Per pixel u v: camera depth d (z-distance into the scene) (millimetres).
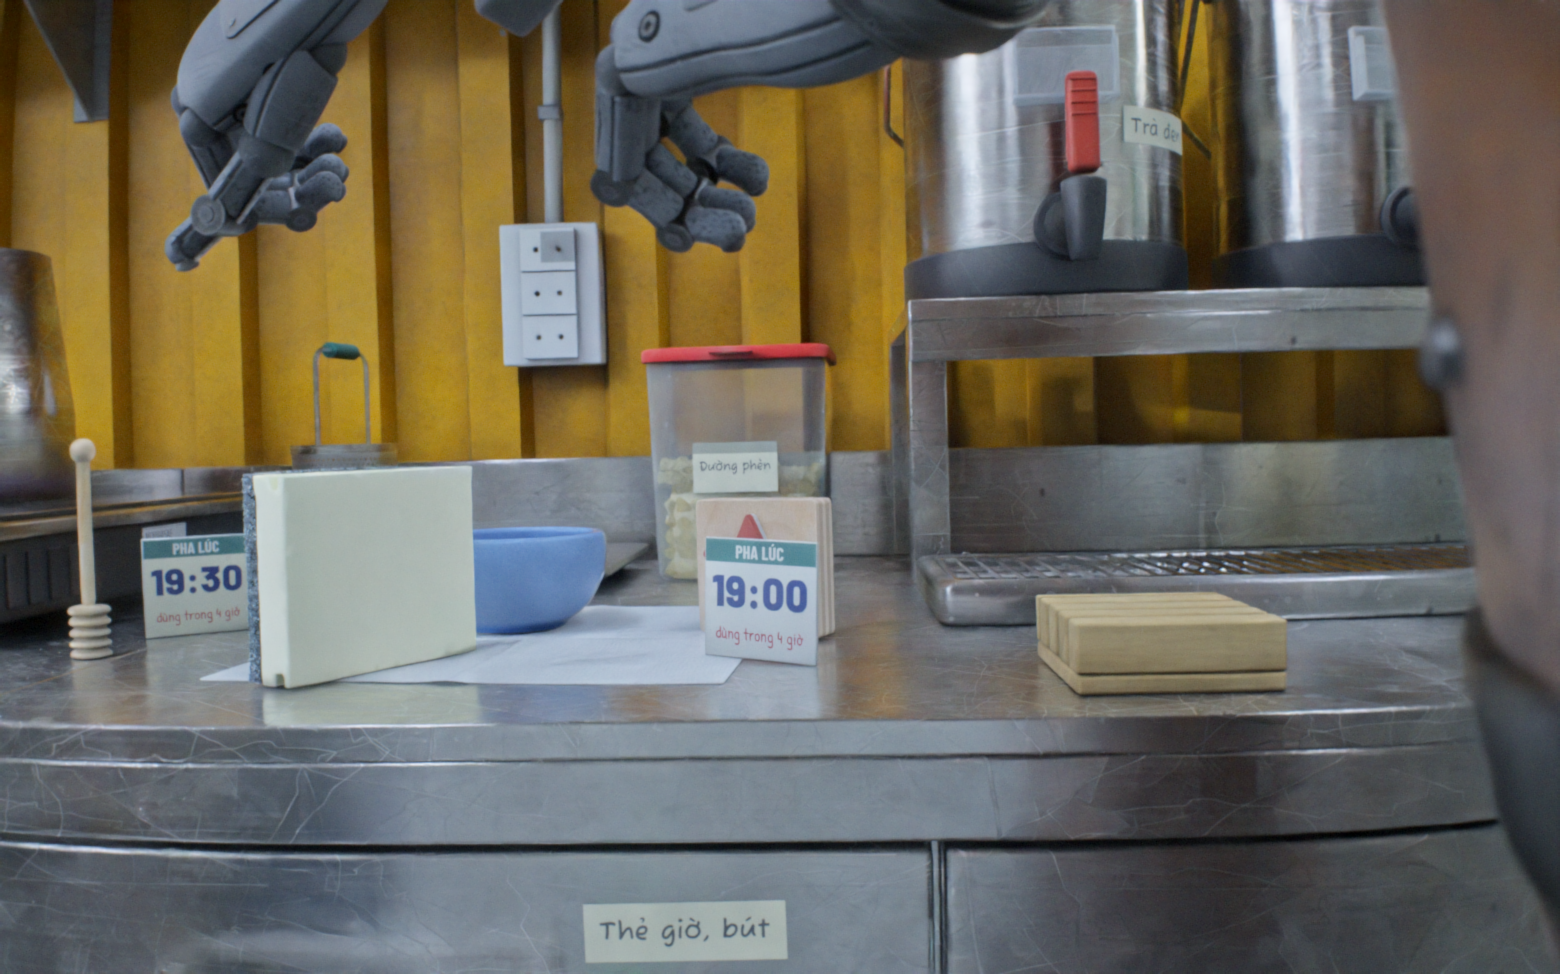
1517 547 104
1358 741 456
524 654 622
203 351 1164
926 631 670
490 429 1151
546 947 484
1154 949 471
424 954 487
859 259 1149
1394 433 1125
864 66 300
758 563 587
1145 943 471
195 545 726
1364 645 589
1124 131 847
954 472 1093
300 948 490
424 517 609
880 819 467
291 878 489
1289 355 1129
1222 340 832
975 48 284
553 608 684
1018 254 850
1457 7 94
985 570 791
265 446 1186
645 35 325
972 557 824
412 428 1177
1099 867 471
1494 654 119
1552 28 77
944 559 821
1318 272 852
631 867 481
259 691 550
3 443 826
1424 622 648
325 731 479
